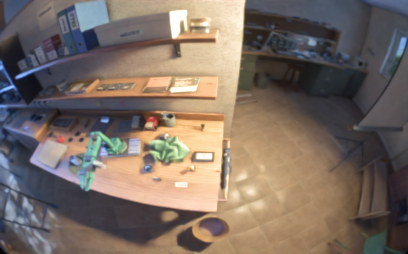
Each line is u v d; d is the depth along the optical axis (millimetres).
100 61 749
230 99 935
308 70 2480
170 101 990
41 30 481
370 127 948
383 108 760
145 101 1007
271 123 2068
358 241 573
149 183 735
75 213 1036
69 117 1082
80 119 1124
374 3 756
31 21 385
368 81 1969
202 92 693
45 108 1168
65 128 980
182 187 723
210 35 465
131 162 832
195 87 705
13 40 411
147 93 703
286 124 2045
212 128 1029
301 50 2326
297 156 1642
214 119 1066
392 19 694
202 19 452
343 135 1826
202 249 898
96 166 479
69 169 727
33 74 782
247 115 2198
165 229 1061
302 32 1955
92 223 991
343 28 1711
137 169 798
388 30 955
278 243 880
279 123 2063
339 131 1889
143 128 1038
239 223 1107
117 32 430
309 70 2442
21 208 767
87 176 457
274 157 1659
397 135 1261
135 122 1005
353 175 1312
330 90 2348
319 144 1746
